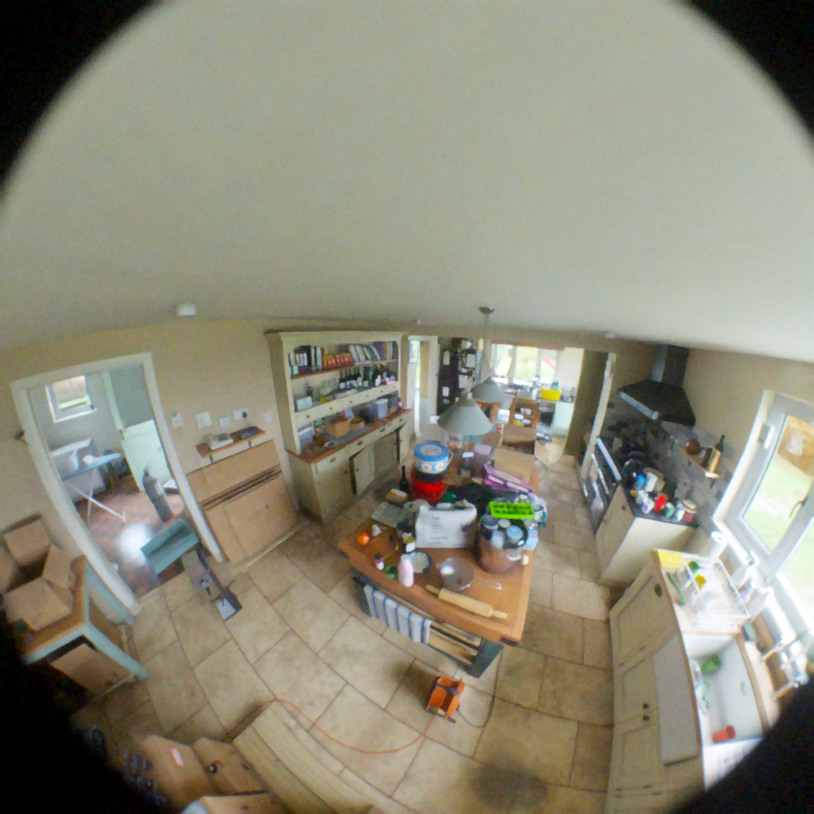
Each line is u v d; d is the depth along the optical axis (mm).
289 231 305
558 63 52
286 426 2129
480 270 550
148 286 371
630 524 1345
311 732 602
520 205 232
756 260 115
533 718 689
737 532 670
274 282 622
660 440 1862
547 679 907
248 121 90
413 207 264
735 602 406
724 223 106
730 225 102
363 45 54
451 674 1035
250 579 1533
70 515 515
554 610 1403
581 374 3337
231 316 1343
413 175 194
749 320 302
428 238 370
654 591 821
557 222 254
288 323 2103
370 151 154
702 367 1270
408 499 1641
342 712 757
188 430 1383
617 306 685
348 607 1488
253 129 99
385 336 3142
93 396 1808
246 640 1035
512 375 5618
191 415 1397
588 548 1957
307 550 1983
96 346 702
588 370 3297
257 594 1419
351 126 121
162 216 158
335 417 2752
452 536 1194
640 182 126
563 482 3178
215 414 1585
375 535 1273
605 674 813
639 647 688
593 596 1435
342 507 2556
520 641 1210
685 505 1123
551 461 3808
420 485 1549
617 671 730
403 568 944
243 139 106
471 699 867
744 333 422
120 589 727
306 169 167
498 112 103
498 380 5510
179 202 150
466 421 1061
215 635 976
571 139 111
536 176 171
